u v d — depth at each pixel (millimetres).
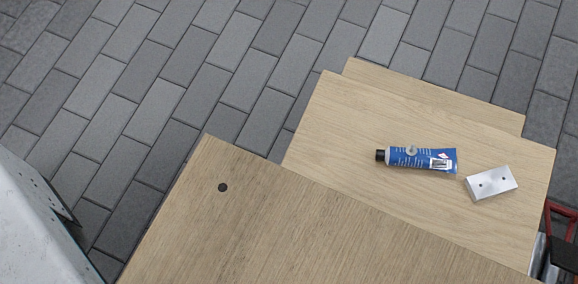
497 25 1532
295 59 1501
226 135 1413
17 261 910
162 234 431
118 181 1367
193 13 1573
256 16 1565
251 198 442
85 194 1355
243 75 1485
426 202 830
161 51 1522
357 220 432
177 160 1387
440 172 849
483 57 1491
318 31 1538
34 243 922
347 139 876
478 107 1156
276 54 1509
